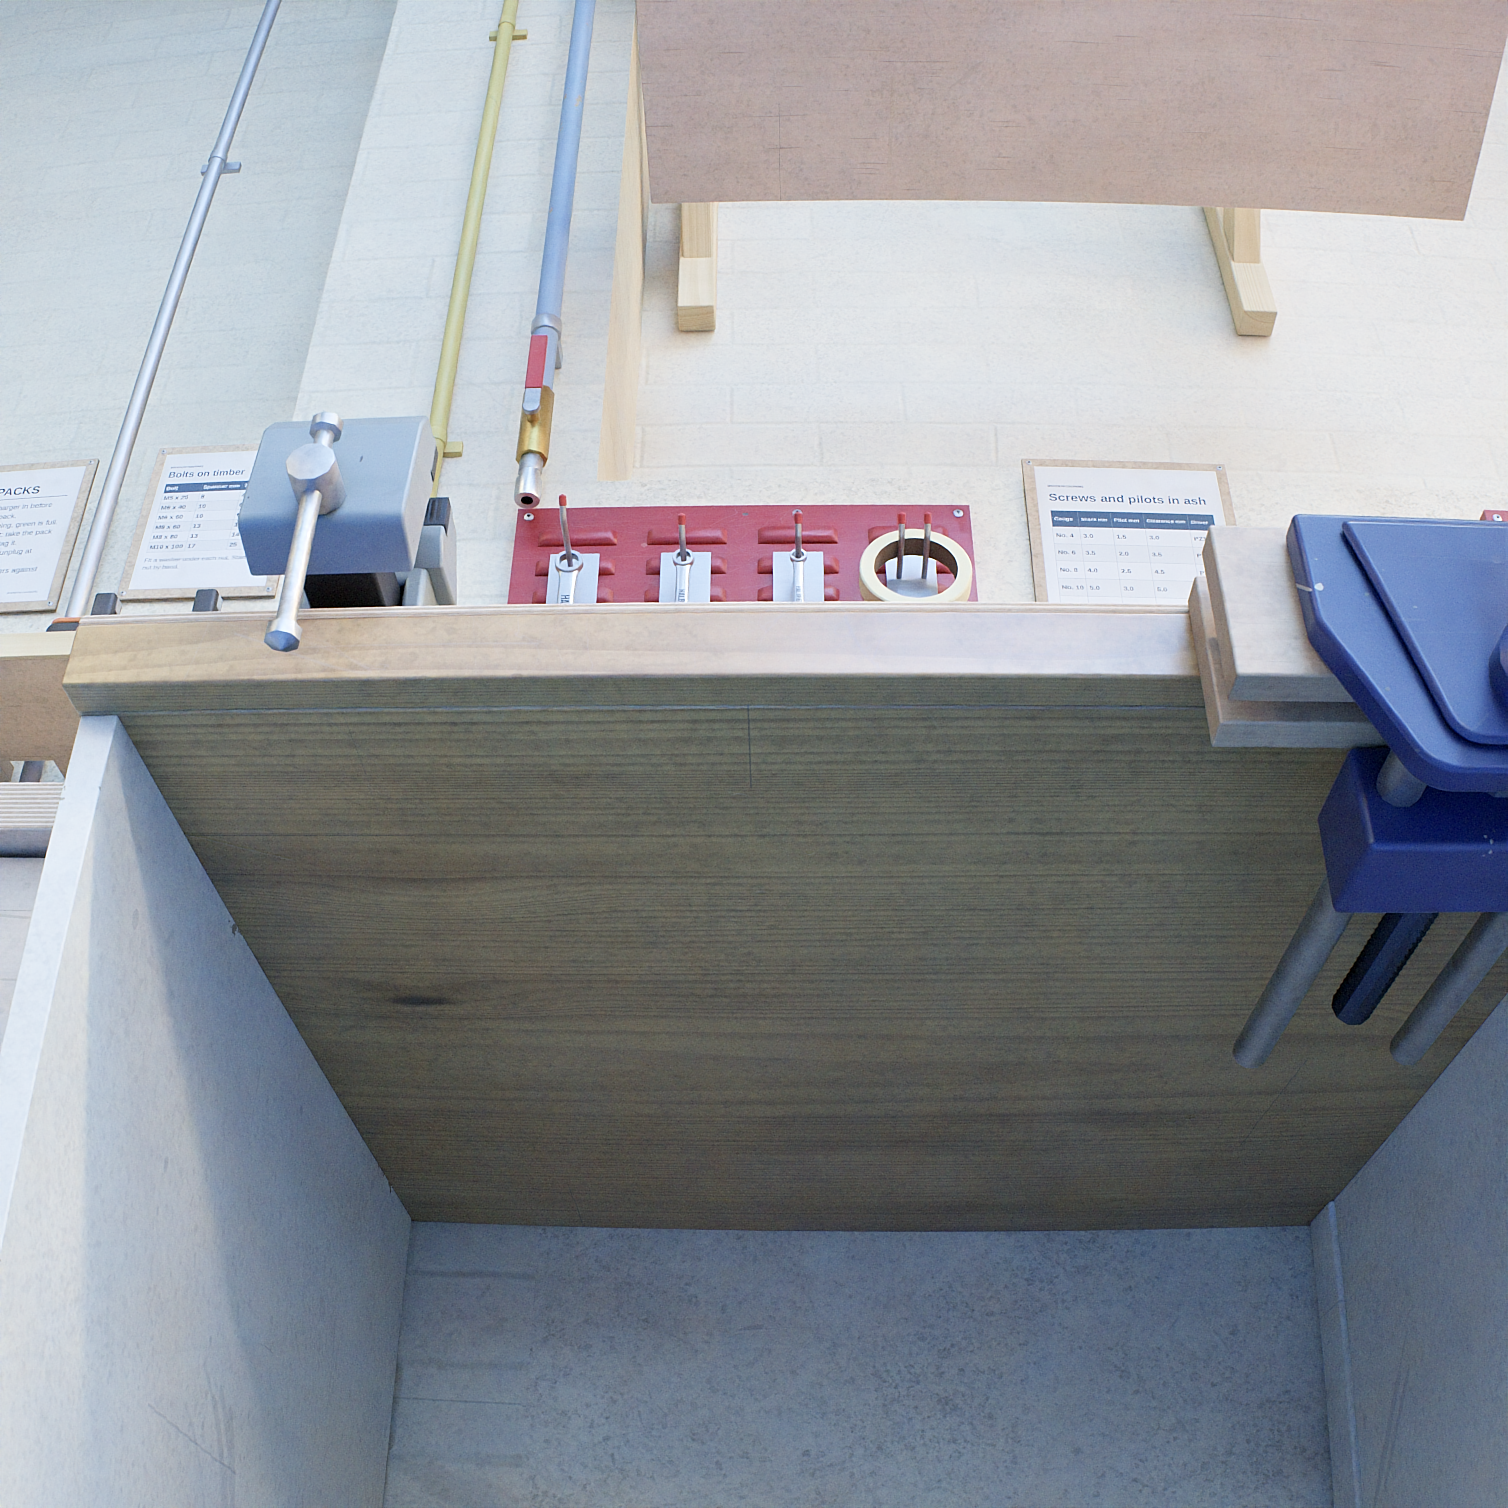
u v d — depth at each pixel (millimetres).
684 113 1740
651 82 1714
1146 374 2177
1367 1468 1100
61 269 2500
